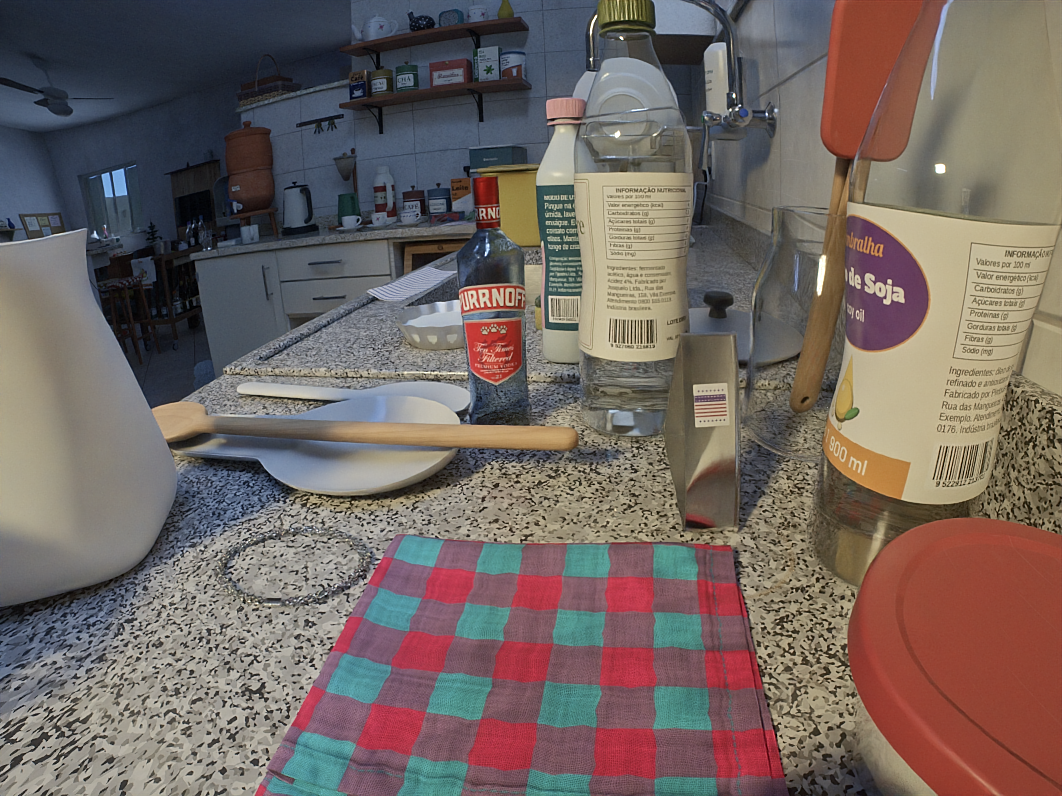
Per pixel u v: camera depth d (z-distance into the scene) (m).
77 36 3.613
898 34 0.183
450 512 0.268
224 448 0.323
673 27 1.233
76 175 6.627
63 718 0.142
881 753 0.105
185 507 0.268
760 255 0.826
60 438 0.176
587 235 0.302
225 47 4.394
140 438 0.223
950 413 0.154
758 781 0.122
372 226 2.012
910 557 0.129
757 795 0.118
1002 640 0.099
